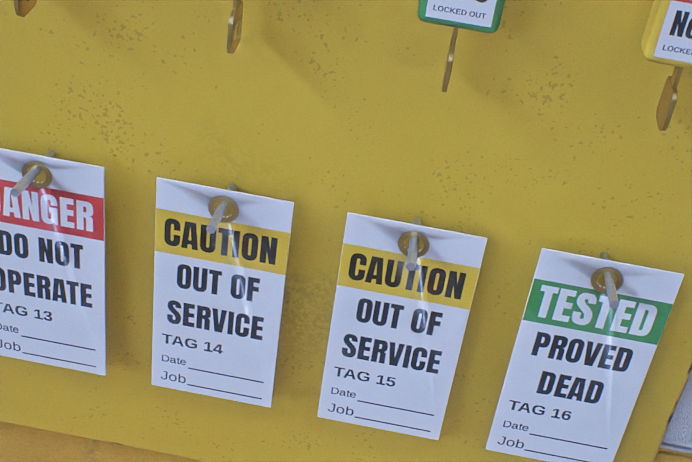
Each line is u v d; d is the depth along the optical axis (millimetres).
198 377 642
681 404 648
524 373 604
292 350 650
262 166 578
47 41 554
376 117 551
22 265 612
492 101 537
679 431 661
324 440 690
